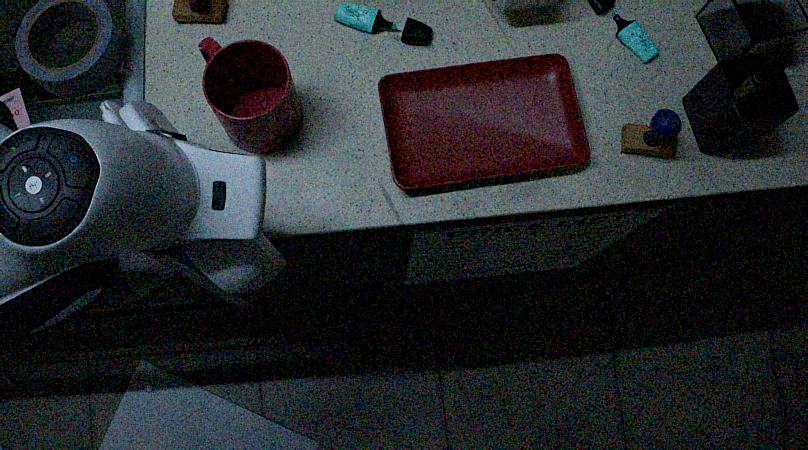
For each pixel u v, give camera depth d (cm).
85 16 74.0
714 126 68.0
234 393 155.0
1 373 154.9
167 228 48.7
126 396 153.2
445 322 159.4
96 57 69.2
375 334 158.6
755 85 65.5
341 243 81.5
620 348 158.4
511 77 73.4
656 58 74.9
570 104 71.9
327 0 75.9
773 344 158.8
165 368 156.0
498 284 134.4
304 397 155.1
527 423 154.3
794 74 74.8
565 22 75.7
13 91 73.0
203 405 153.1
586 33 75.4
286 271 96.0
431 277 114.9
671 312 160.4
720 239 110.4
